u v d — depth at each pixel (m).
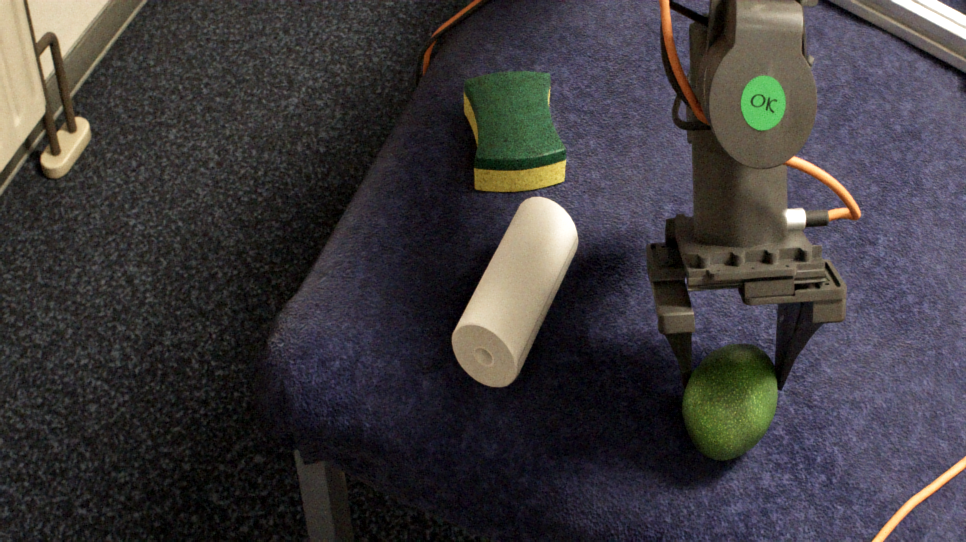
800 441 0.775
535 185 0.890
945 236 0.911
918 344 0.837
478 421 0.767
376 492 1.504
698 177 0.685
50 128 1.740
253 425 1.544
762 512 0.744
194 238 1.731
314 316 0.800
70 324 1.610
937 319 0.857
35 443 1.484
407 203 0.872
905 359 0.826
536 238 0.796
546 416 0.772
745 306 0.847
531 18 1.019
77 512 1.431
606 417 0.777
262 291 1.683
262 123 1.896
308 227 1.767
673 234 0.738
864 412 0.797
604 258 0.860
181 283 1.677
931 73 1.036
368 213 0.865
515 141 0.881
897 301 0.864
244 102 1.923
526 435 0.763
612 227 0.879
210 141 1.860
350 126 1.909
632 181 0.908
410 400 0.773
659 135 0.940
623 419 0.777
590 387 0.790
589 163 0.919
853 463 0.771
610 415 0.778
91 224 1.728
